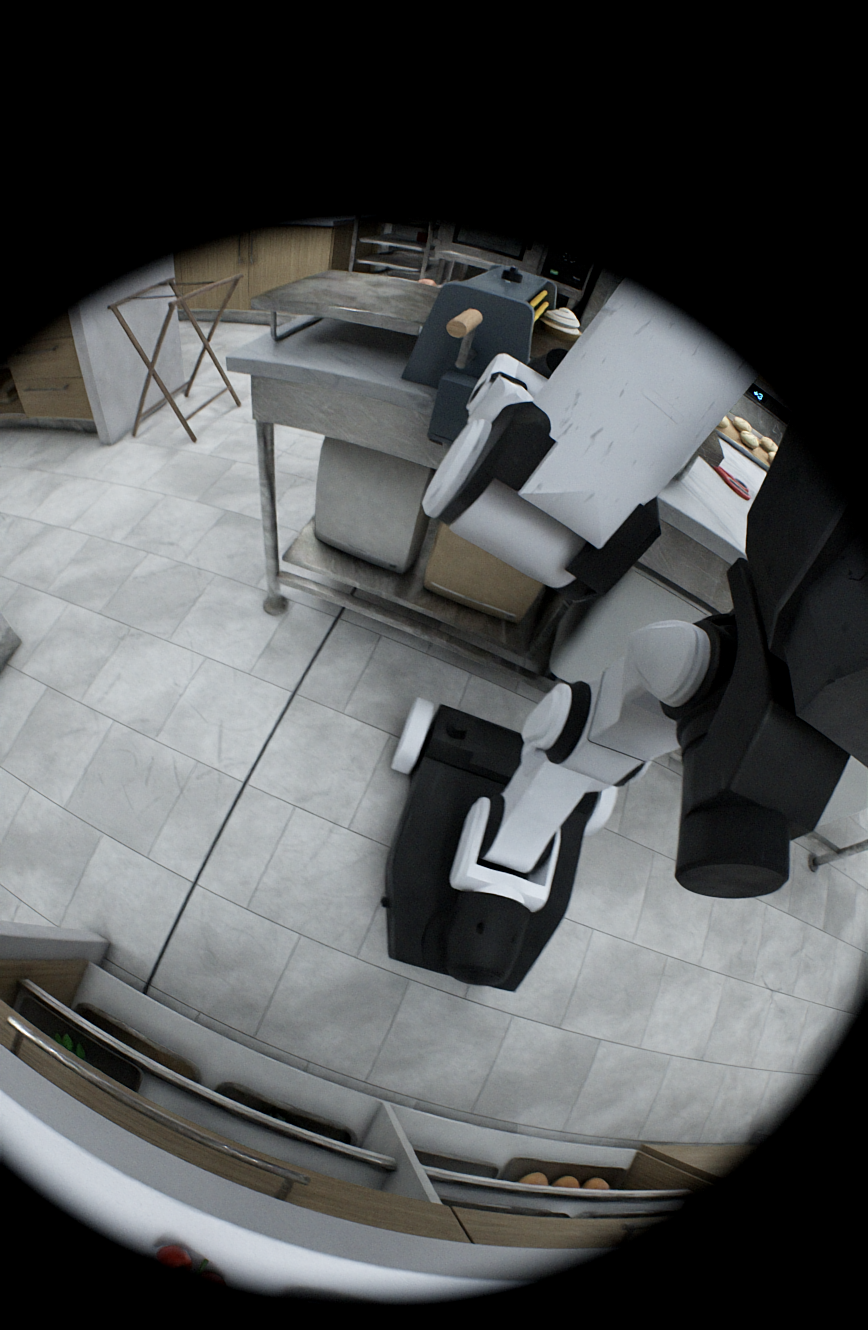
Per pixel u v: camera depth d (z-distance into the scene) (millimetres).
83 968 954
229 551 1591
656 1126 1057
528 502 261
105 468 1724
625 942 1267
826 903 1379
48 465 1726
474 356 587
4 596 1446
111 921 1141
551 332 644
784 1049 1154
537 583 1148
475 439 246
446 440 731
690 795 373
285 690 1424
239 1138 658
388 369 699
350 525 1230
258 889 1222
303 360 691
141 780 1283
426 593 1326
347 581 1326
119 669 1391
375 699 1445
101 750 1297
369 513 1164
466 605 1317
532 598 1202
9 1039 389
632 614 1077
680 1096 1095
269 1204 300
